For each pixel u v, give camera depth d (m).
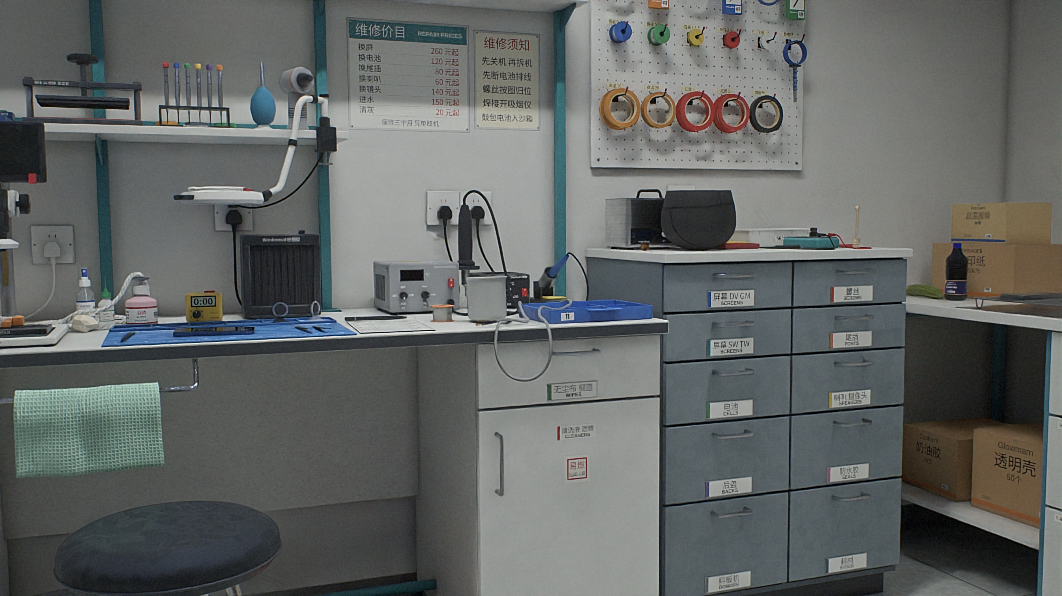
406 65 2.426
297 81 2.178
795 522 2.407
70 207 2.183
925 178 3.036
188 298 2.075
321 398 2.365
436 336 1.905
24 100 2.135
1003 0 3.095
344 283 2.414
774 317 2.340
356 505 2.467
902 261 2.465
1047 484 2.317
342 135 2.169
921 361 3.085
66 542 1.437
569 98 2.592
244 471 2.313
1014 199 3.118
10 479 2.135
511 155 2.545
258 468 2.324
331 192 2.387
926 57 3.003
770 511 2.378
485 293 2.041
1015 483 2.574
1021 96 3.079
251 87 2.302
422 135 2.457
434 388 2.289
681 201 2.339
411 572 2.532
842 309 2.410
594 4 2.582
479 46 2.489
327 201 2.340
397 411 2.436
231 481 2.304
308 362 2.348
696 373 2.274
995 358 3.149
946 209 3.075
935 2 3.000
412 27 2.424
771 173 2.834
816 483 2.421
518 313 2.263
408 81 2.431
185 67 2.080
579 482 2.065
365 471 2.418
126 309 2.009
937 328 3.098
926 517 3.136
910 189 3.019
